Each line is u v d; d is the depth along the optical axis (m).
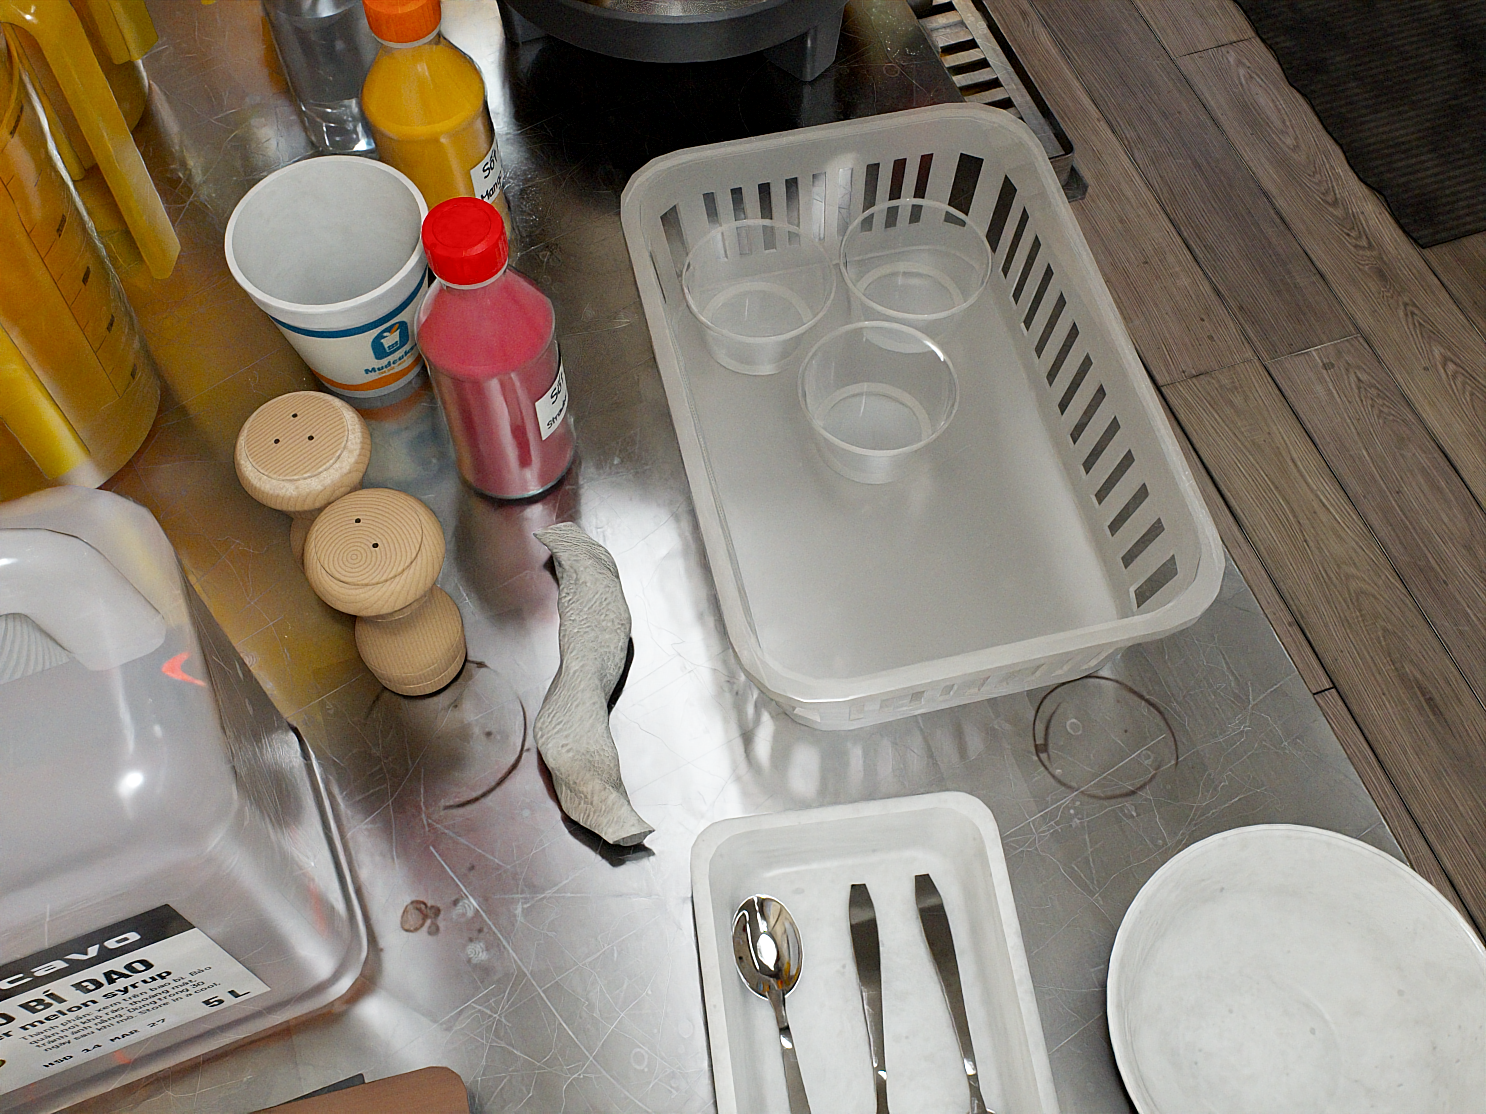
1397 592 1.602
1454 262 1.826
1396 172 1.892
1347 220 1.858
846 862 0.631
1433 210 1.861
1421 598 1.599
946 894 0.625
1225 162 1.905
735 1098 0.566
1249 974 0.610
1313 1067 0.592
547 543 0.689
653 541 0.711
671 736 0.662
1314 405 1.721
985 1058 0.592
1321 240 1.842
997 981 0.597
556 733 0.639
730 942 0.606
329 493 0.606
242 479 0.609
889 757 0.658
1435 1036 0.571
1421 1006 0.578
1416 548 1.629
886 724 0.666
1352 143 1.916
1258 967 0.611
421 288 0.706
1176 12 2.040
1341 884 0.587
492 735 0.663
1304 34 2.014
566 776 0.629
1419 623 1.584
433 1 0.660
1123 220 1.857
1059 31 2.021
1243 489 1.665
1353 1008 0.597
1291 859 0.586
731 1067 0.571
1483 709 1.540
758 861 0.627
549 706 0.649
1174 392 1.730
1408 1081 0.574
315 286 0.756
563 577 0.684
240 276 0.673
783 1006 0.593
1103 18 2.033
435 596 0.645
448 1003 0.606
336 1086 0.569
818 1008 0.602
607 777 0.634
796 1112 0.570
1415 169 1.895
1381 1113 0.573
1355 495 1.662
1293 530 1.640
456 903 0.626
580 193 0.818
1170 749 0.660
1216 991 0.606
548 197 0.817
